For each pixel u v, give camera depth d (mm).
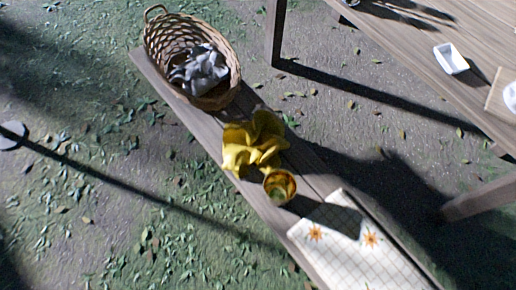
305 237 985
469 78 906
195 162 1556
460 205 1231
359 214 997
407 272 925
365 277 940
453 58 919
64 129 1620
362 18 995
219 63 1167
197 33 1205
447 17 1019
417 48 948
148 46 1118
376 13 1007
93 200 1462
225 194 1491
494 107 851
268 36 1650
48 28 1913
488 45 967
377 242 956
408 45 952
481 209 1148
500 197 1042
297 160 1102
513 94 845
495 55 949
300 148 1122
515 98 830
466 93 882
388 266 933
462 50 952
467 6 1040
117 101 1693
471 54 947
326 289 927
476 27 998
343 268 949
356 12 1005
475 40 973
